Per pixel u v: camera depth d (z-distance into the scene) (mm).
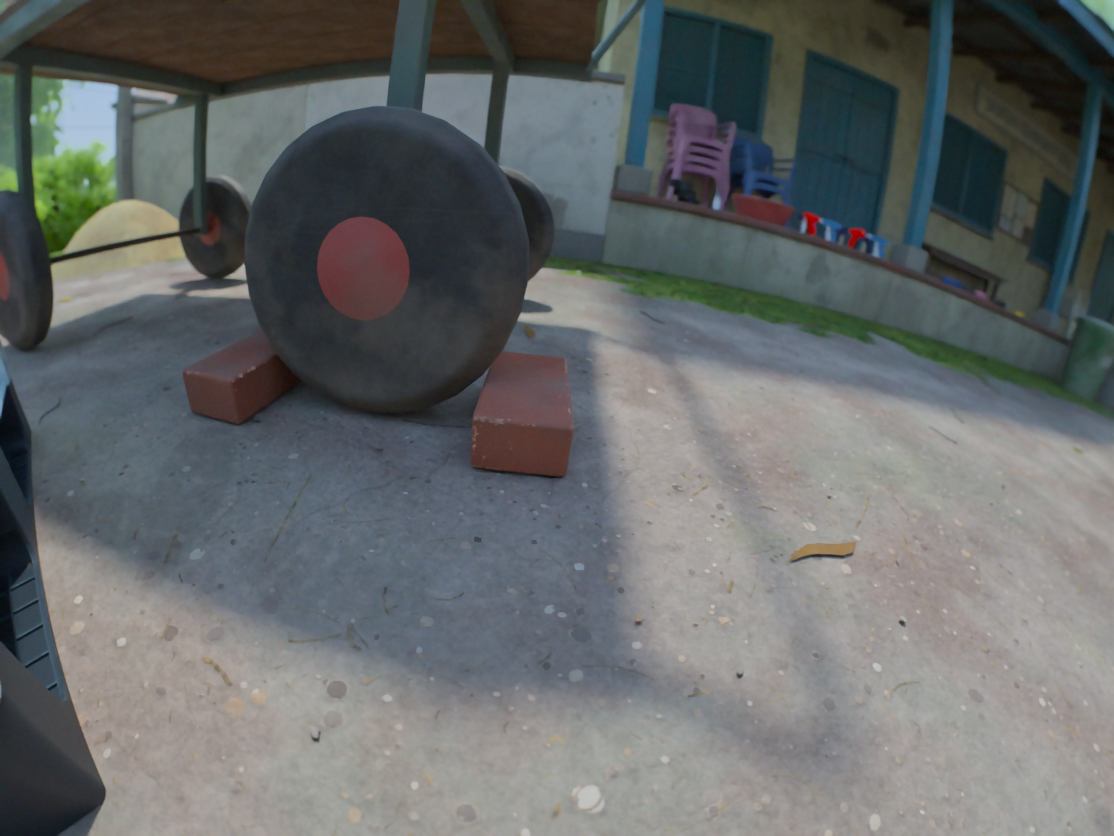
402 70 420
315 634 248
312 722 190
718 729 213
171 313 868
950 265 3599
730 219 2136
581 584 331
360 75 994
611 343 943
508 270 439
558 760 195
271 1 533
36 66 379
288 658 225
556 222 2237
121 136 1885
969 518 427
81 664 158
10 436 295
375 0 603
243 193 1140
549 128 2020
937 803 132
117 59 570
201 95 916
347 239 432
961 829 110
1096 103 1266
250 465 403
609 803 171
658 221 2200
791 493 473
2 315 507
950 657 236
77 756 99
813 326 1607
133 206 1616
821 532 405
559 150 2069
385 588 300
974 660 227
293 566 299
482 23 663
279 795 144
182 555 274
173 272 1391
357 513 372
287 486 386
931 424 753
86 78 600
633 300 1443
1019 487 513
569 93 1929
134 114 1900
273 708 190
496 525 386
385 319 473
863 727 198
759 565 359
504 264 434
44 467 302
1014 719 164
